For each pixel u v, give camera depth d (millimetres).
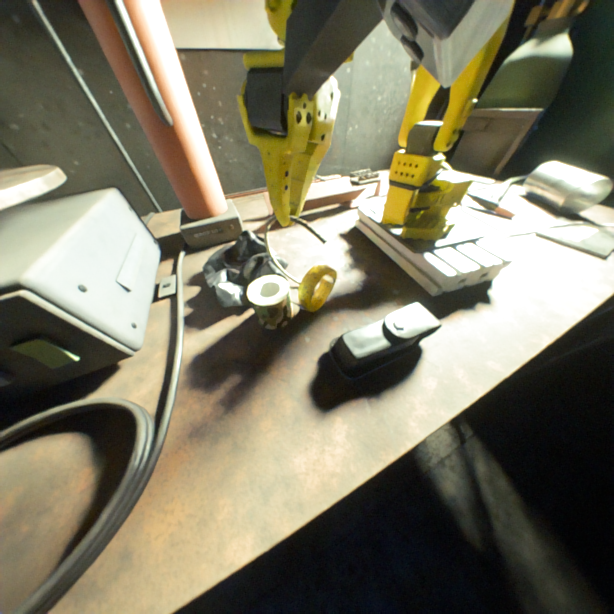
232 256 312
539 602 505
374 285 272
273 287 221
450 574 553
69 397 179
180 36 375
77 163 434
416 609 514
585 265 283
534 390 901
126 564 108
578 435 768
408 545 598
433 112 720
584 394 875
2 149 375
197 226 334
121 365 201
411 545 597
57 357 145
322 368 190
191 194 312
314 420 159
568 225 361
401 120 690
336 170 721
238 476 136
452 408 160
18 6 287
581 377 929
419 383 176
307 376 185
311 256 332
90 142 422
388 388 174
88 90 356
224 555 110
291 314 231
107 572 106
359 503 671
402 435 149
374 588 543
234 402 171
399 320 183
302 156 144
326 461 140
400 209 244
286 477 134
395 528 625
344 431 152
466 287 261
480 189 535
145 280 250
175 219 477
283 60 87
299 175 154
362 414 160
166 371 194
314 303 247
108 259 193
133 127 435
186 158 277
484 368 182
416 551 588
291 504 125
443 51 55
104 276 179
